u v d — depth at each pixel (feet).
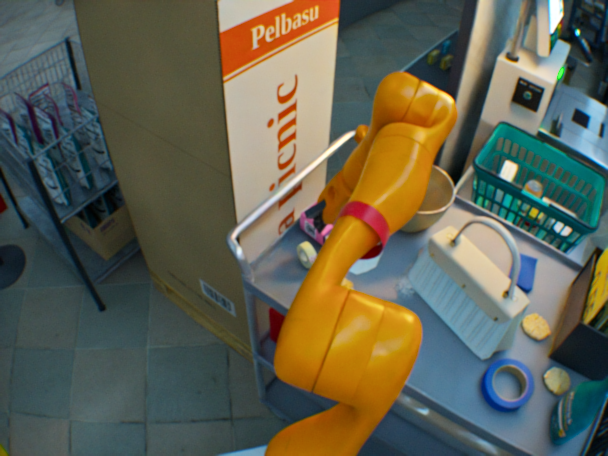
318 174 4.604
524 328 3.001
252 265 3.295
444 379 2.775
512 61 4.453
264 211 3.371
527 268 3.347
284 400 4.969
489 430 2.445
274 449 1.445
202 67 2.843
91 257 6.136
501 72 4.591
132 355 5.760
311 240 3.545
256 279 3.282
